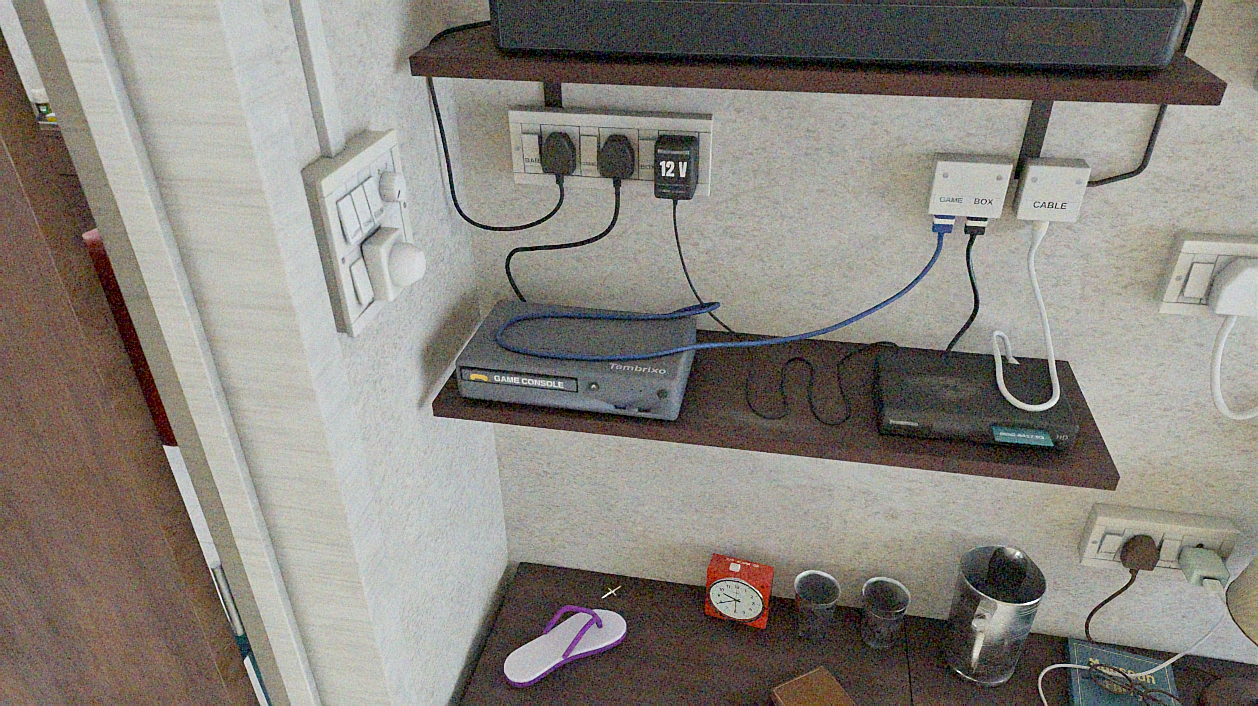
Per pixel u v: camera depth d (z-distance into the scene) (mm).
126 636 904
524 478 1299
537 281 1112
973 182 913
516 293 1109
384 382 892
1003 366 955
